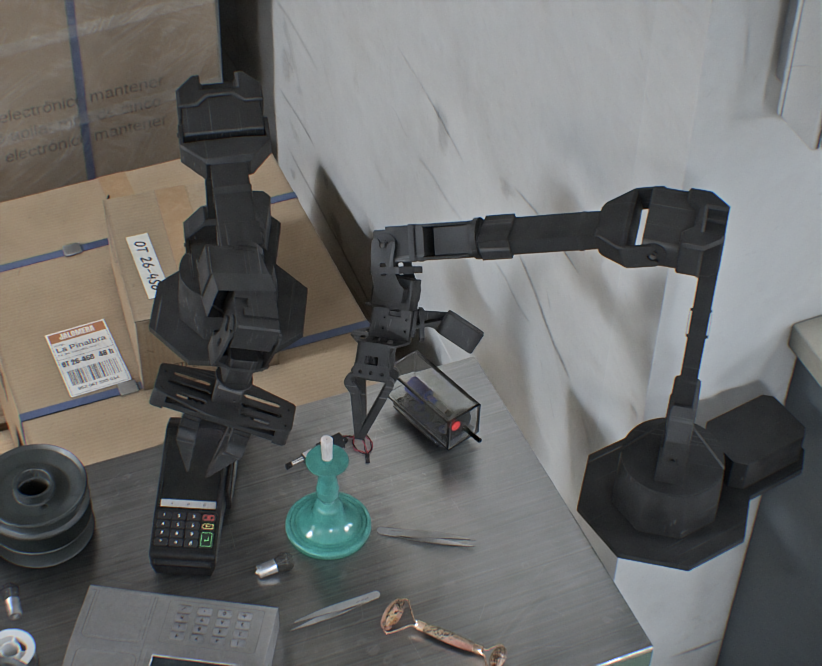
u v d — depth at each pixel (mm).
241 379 1765
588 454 2348
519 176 2325
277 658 1904
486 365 2651
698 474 2001
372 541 2027
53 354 2736
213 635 1864
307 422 2161
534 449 2545
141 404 2664
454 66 2447
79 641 1847
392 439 2143
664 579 2430
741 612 2529
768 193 1949
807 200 1986
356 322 2804
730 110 1832
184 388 1788
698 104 1806
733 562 2476
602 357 2217
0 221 2969
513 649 1919
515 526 2047
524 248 1831
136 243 2705
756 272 2038
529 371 2481
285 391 2689
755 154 1896
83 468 1991
